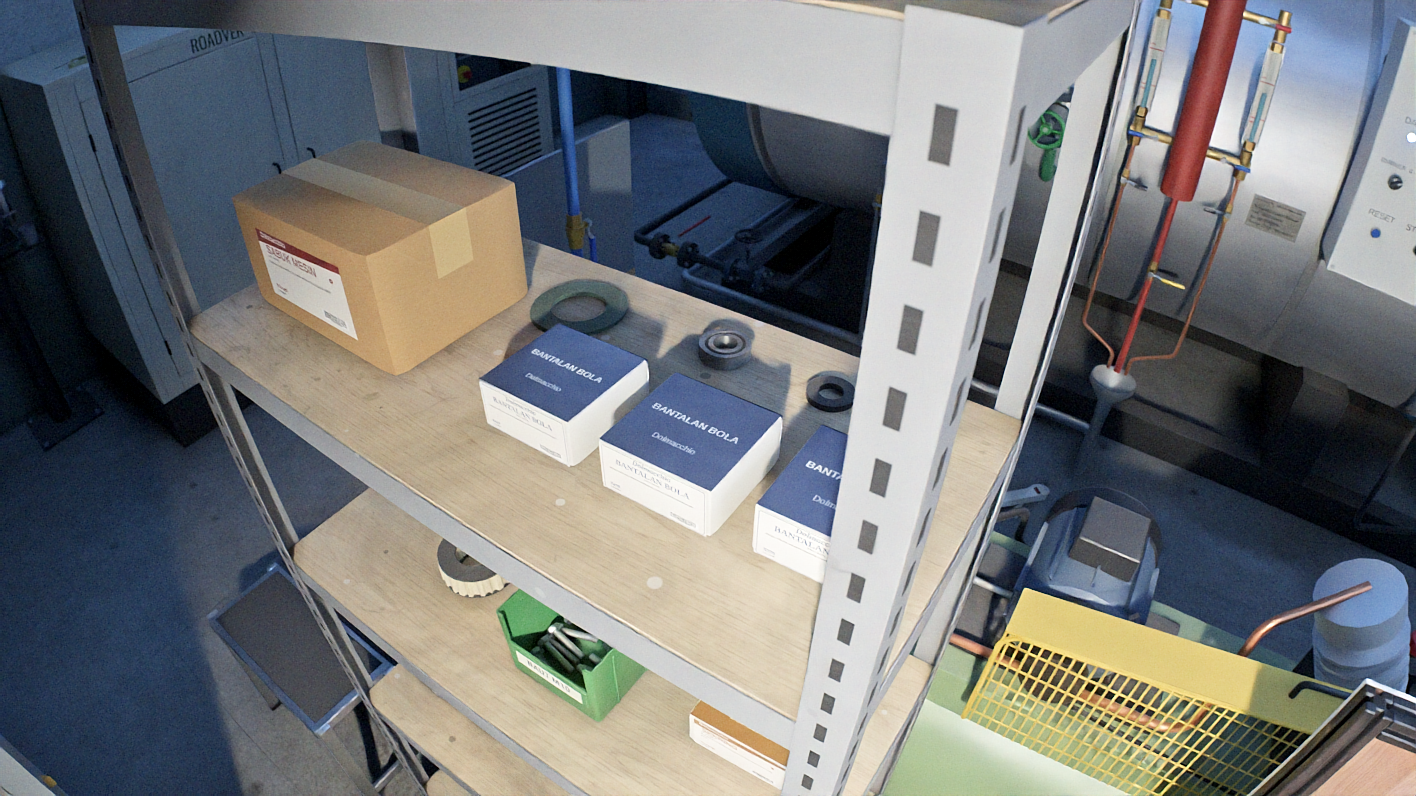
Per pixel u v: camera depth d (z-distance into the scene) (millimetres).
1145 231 2194
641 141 5034
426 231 740
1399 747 492
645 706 962
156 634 2051
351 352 817
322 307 803
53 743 1717
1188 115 1749
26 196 2515
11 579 2147
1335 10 1672
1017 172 268
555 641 1017
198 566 2268
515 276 872
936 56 230
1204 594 2219
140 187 760
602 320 852
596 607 574
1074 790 1166
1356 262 1606
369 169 862
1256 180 1881
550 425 666
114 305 2344
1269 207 1889
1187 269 2202
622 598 577
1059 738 1044
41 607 2075
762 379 784
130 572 2225
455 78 3166
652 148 4933
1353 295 1867
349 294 748
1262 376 3135
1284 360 2388
